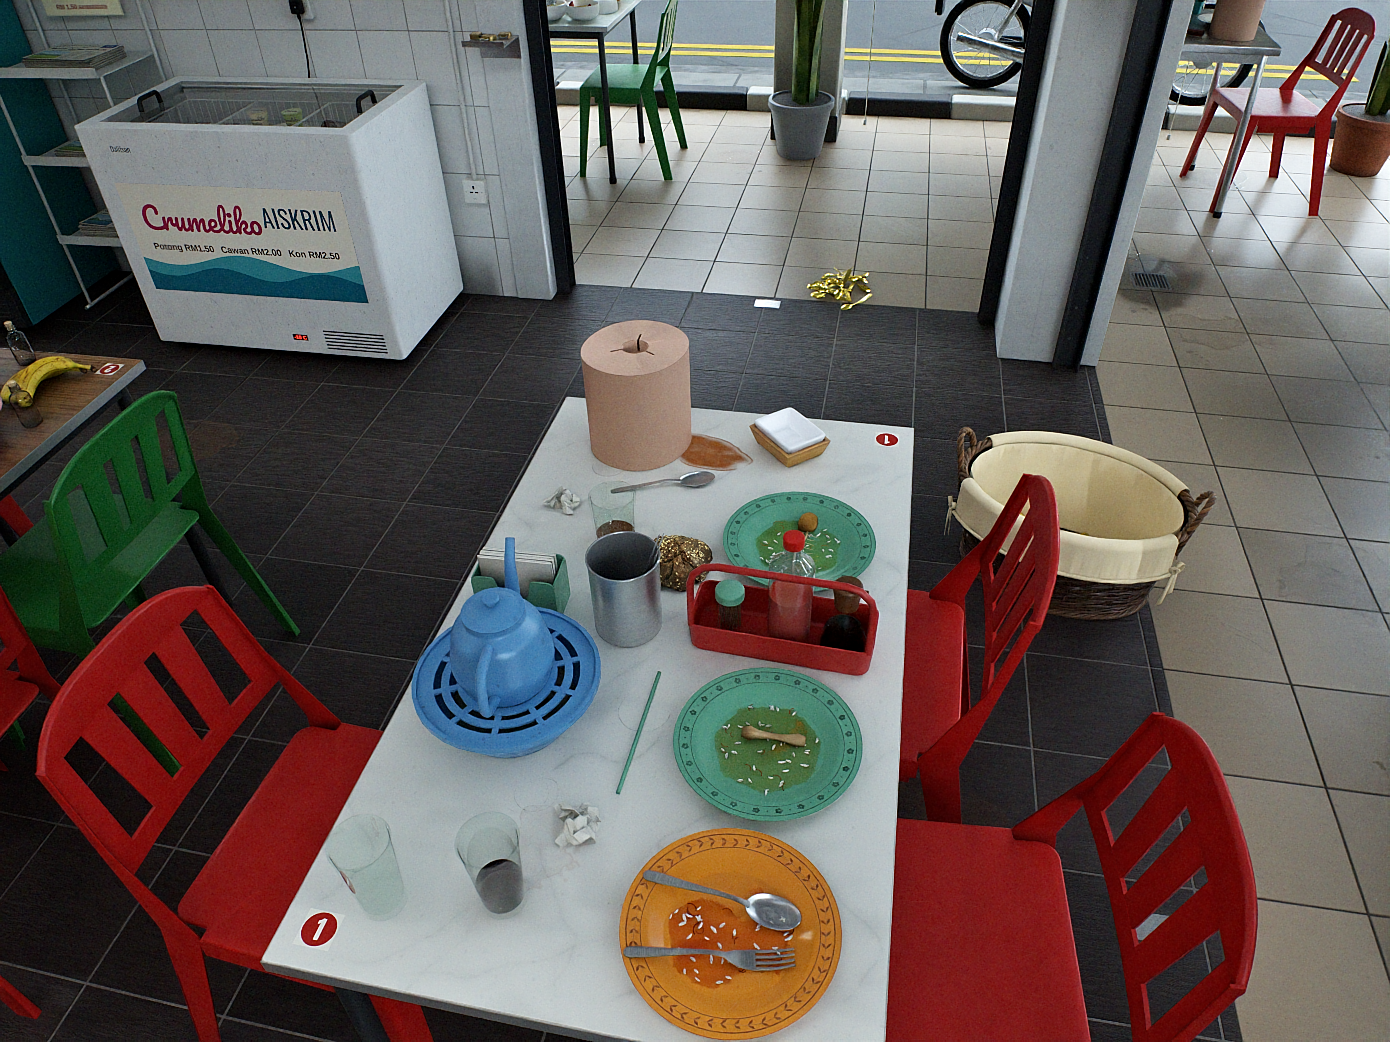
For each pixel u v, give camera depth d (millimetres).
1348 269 3991
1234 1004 1735
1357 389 3286
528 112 3458
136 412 1876
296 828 1576
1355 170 4769
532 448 3139
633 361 1680
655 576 1384
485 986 1057
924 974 1366
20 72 3366
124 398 2157
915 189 4752
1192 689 2300
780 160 5107
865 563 1536
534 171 3594
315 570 2712
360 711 2318
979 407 3254
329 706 2332
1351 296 3807
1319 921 1847
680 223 4500
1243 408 3212
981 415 3217
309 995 1795
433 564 2719
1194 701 2272
